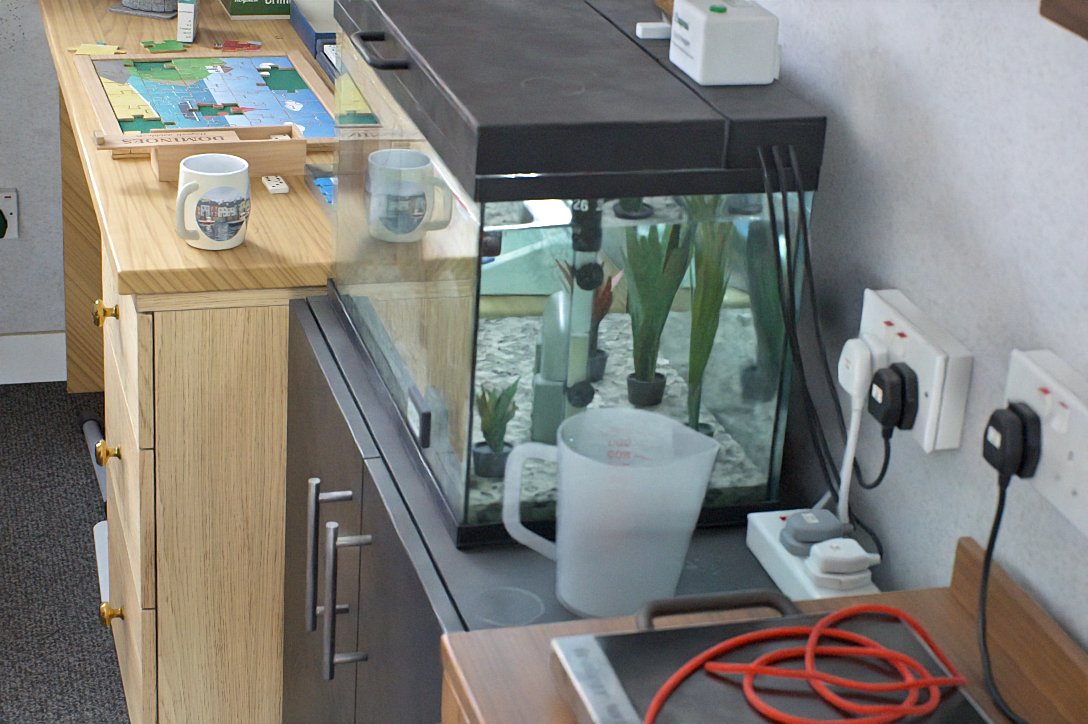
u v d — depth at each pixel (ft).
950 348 5.555
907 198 5.854
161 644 8.441
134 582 8.571
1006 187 5.318
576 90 5.942
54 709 9.420
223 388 8.073
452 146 5.857
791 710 4.689
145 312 7.892
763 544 6.080
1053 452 4.961
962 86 5.512
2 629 10.014
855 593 5.775
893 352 5.753
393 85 6.540
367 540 6.548
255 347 8.043
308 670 7.836
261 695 8.668
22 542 10.803
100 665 9.779
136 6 11.169
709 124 5.769
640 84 6.042
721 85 6.088
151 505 8.190
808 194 5.998
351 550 6.891
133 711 8.946
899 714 4.683
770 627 5.020
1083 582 5.065
